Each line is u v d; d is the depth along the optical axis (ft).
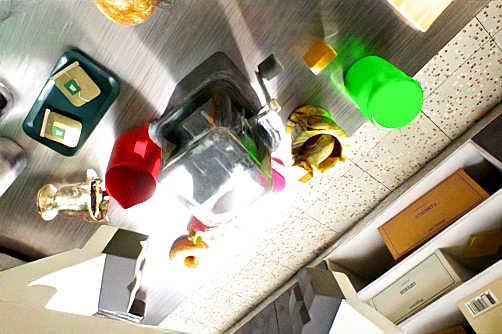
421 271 5.008
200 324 7.902
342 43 1.615
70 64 1.549
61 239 2.158
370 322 0.284
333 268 6.280
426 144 5.577
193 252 2.201
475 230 4.823
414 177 5.862
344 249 6.280
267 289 7.374
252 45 1.584
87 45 1.519
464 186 5.184
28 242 2.148
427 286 4.826
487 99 5.197
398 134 5.418
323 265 6.284
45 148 1.788
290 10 1.512
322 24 1.558
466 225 4.746
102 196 1.964
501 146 4.637
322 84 1.723
